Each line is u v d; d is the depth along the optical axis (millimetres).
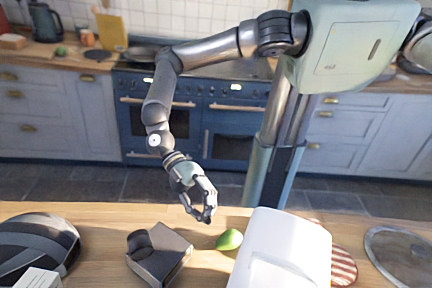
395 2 890
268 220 670
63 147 2320
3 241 774
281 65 1162
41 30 2096
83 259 877
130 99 1994
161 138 775
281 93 1208
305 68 932
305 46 888
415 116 2209
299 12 892
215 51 935
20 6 2296
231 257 914
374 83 2070
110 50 2152
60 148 2325
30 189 2272
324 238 655
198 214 736
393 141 2336
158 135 778
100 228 961
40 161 2463
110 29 2059
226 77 1997
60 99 2070
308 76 954
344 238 1015
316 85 989
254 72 2095
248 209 1071
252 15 2327
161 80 890
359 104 2139
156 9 2291
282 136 1344
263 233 642
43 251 783
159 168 2542
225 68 2110
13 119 2161
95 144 2308
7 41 1902
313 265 596
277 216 679
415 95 2102
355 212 2356
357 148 2361
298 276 569
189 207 745
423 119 2225
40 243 784
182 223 997
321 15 842
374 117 2196
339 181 2627
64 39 2240
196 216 737
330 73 960
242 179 2530
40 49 1992
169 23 2348
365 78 1003
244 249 617
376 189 2591
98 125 2205
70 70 1928
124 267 865
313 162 2452
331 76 971
